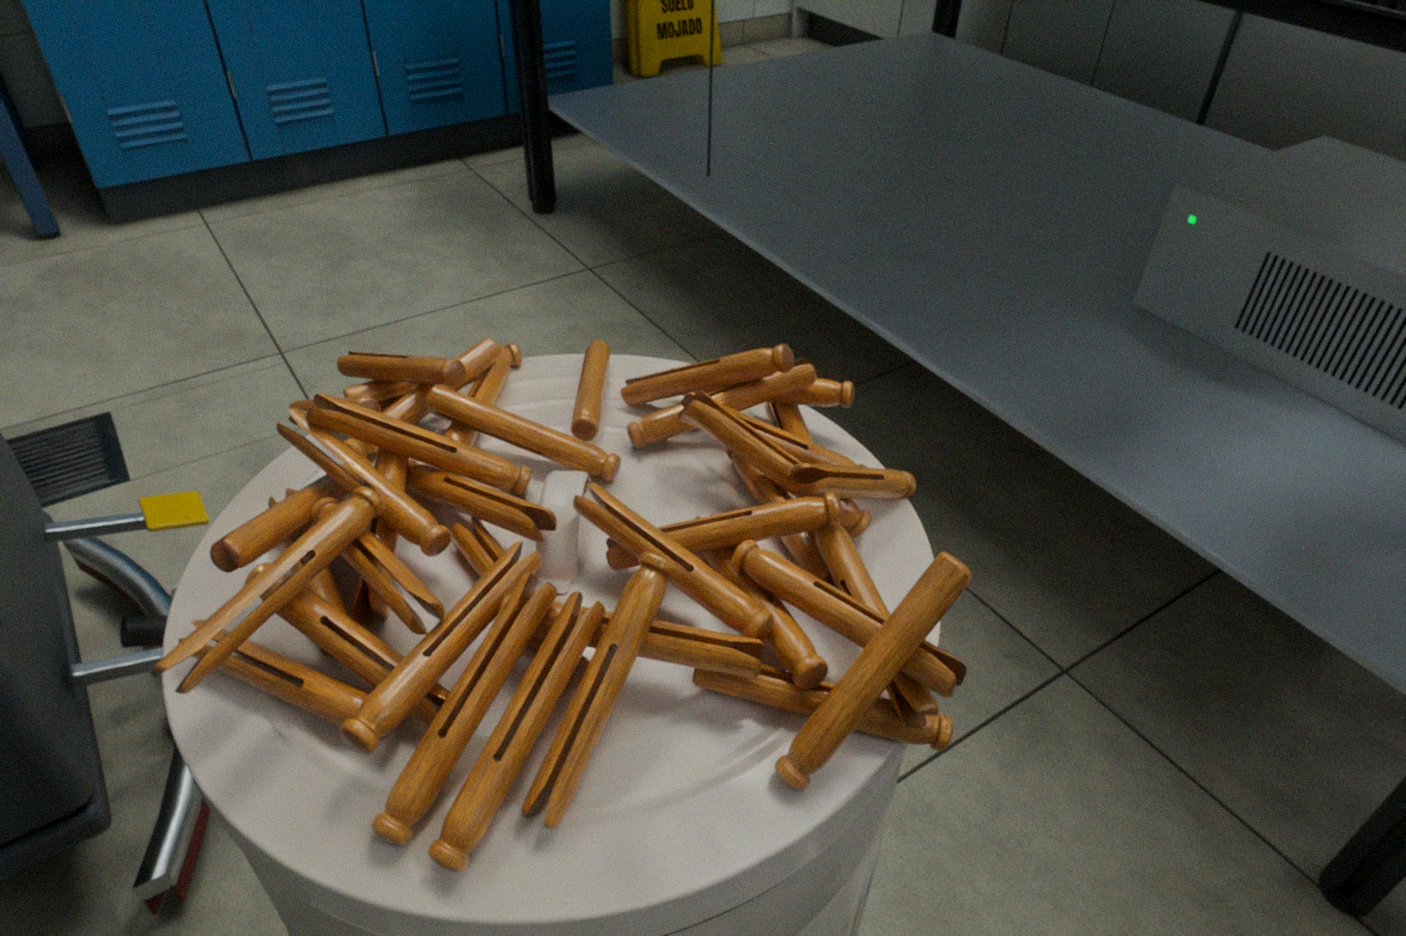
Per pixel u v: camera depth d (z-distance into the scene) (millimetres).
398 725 337
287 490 410
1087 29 2307
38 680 747
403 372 463
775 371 440
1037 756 1027
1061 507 1351
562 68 2306
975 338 1255
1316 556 943
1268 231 1146
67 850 917
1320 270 1110
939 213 1564
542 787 304
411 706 314
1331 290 1107
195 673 304
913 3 2730
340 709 327
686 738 337
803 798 325
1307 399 1162
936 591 312
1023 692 1094
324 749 331
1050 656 1137
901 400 1549
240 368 1573
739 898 317
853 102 1992
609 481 432
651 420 447
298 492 389
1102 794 993
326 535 344
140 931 859
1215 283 1225
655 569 326
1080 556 1273
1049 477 1403
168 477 1352
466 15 2111
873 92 2047
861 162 1730
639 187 2200
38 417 1454
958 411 1529
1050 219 1556
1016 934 877
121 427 1440
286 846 308
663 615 373
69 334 1642
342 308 1734
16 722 698
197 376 1555
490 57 2192
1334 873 892
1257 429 1110
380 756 329
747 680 339
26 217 1995
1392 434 1103
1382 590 909
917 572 412
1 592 743
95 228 1963
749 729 342
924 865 927
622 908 296
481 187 2177
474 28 2136
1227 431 1105
